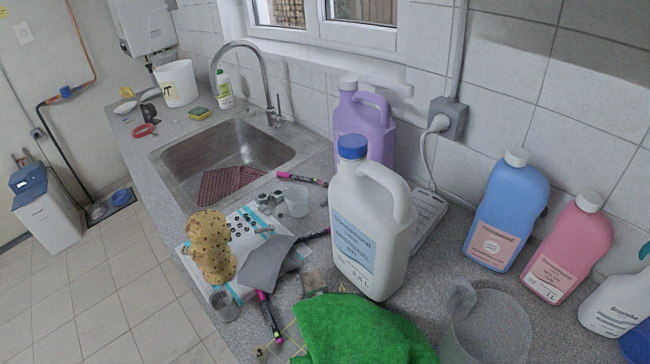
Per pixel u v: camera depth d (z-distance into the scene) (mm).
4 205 1788
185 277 609
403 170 850
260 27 1248
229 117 1227
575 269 411
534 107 487
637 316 342
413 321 502
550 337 430
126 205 2208
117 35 1893
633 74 327
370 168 419
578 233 389
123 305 1483
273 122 1090
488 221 514
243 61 1250
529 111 497
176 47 1894
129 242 1885
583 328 427
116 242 1887
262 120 1174
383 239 417
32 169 1652
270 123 1093
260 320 526
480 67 533
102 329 1351
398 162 850
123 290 1566
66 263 1729
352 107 662
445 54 578
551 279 460
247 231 706
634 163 377
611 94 367
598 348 391
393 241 421
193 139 1141
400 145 812
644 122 341
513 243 496
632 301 342
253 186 843
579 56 382
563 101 437
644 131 346
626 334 393
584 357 386
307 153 958
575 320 443
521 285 526
